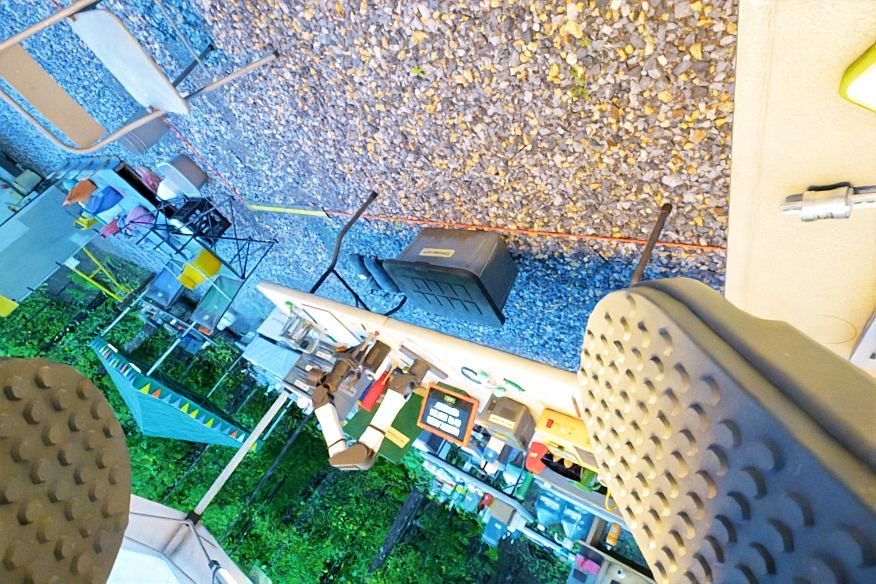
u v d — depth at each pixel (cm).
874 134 34.9
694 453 5.1
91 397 6.6
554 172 155.9
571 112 133.5
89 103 350.2
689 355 5.0
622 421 6.7
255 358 704.9
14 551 5.0
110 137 173.8
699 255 151.1
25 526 5.3
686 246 149.7
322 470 2304.0
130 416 1609.9
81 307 2076.8
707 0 94.3
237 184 324.7
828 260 45.6
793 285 50.4
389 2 135.4
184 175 328.0
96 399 6.7
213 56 207.4
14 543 5.1
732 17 94.6
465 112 154.9
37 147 600.0
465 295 199.9
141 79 161.0
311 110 202.0
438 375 157.0
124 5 213.2
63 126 166.1
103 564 6.5
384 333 158.3
